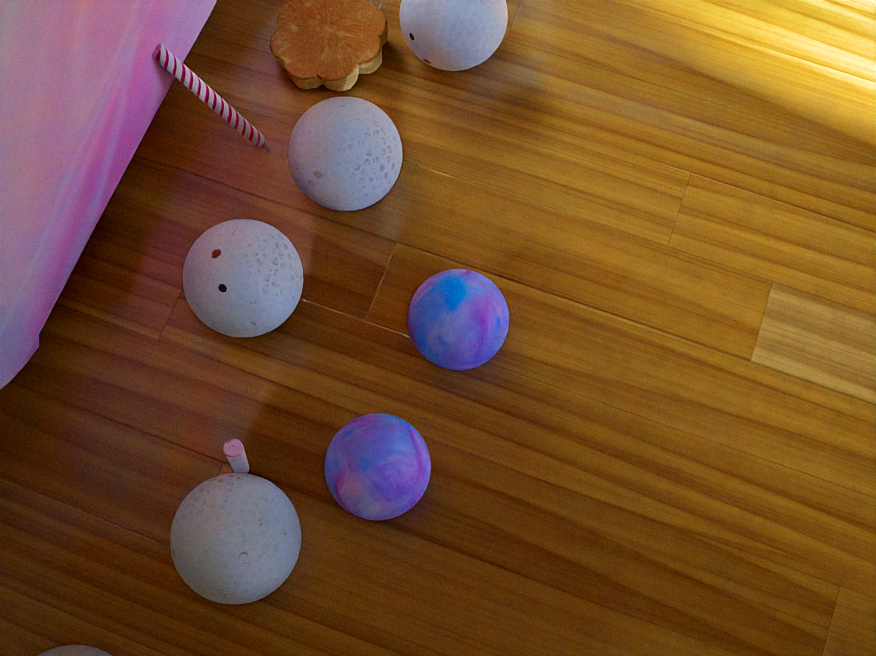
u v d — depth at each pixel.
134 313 0.365
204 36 0.404
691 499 0.338
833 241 0.368
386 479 0.309
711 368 0.353
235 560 0.295
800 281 0.363
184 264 0.338
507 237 0.371
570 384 0.352
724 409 0.348
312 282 0.367
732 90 0.390
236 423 0.350
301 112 0.391
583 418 0.348
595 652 0.322
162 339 0.361
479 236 0.372
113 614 0.330
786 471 0.340
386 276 0.367
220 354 0.359
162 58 0.340
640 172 0.379
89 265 0.372
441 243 0.371
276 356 0.358
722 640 0.323
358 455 0.310
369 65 0.383
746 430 0.345
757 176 0.378
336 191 0.346
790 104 0.388
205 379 0.356
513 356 0.356
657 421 0.347
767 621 0.324
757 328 0.358
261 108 0.392
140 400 0.354
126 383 0.356
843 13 0.401
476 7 0.360
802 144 0.382
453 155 0.383
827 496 0.337
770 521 0.335
